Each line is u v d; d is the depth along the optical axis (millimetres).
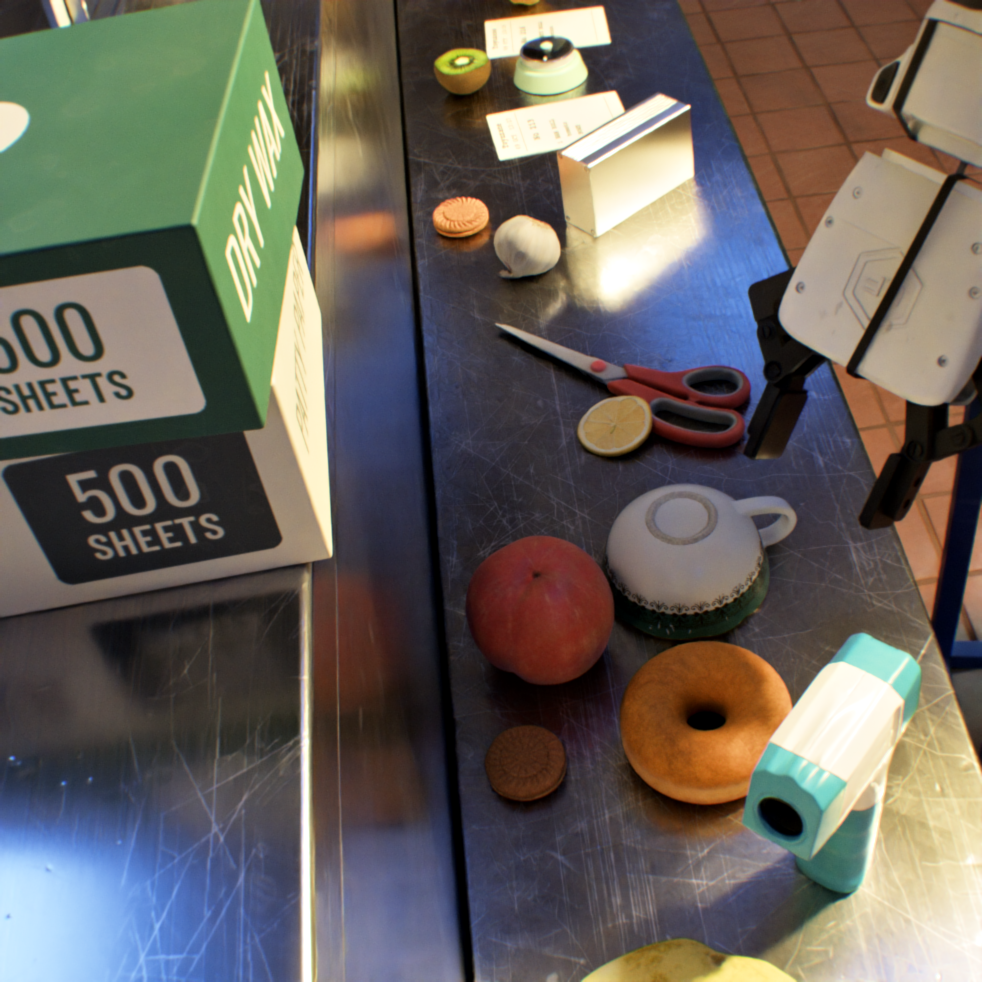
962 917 653
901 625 782
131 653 414
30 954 347
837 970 646
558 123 1196
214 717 394
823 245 645
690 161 1101
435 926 588
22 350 340
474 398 964
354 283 670
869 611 792
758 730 702
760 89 2885
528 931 685
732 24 3101
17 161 348
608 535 821
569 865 708
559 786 742
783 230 2531
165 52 378
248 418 359
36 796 382
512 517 882
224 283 334
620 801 730
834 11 3093
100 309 331
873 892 671
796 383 686
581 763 750
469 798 744
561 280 1042
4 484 389
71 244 317
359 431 603
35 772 388
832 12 3090
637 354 973
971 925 650
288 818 367
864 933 657
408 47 1335
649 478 889
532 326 1009
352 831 427
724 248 1043
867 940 654
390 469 703
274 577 428
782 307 662
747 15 3124
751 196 1086
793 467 878
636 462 900
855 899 670
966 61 575
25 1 772
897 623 783
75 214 324
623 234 1072
